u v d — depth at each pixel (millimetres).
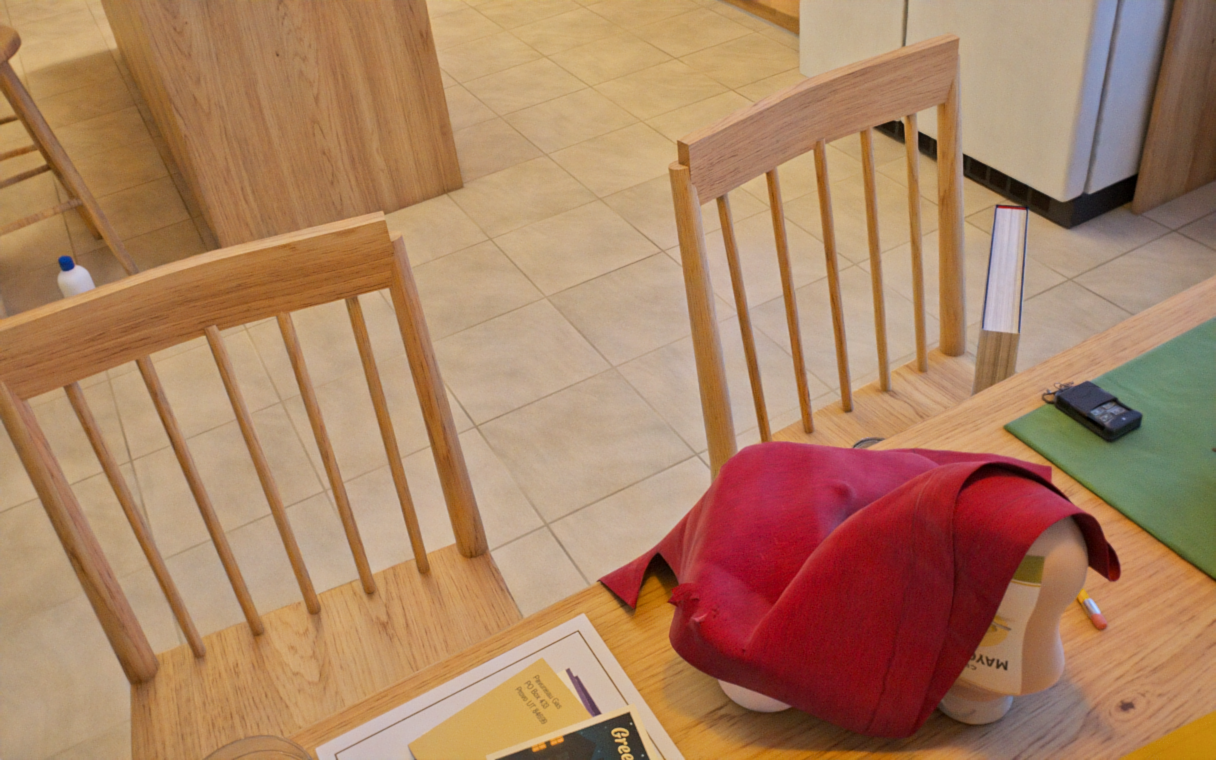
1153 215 2413
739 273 1197
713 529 714
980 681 645
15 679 1736
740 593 681
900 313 2234
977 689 658
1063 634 722
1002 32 2295
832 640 642
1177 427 859
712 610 668
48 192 3156
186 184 3094
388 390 2225
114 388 2340
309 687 1116
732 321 2278
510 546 1843
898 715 651
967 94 2452
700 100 3148
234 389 1068
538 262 2549
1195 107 2323
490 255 2599
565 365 2224
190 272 1004
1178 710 670
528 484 1958
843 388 1340
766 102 1138
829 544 642
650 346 2242
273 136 2577
